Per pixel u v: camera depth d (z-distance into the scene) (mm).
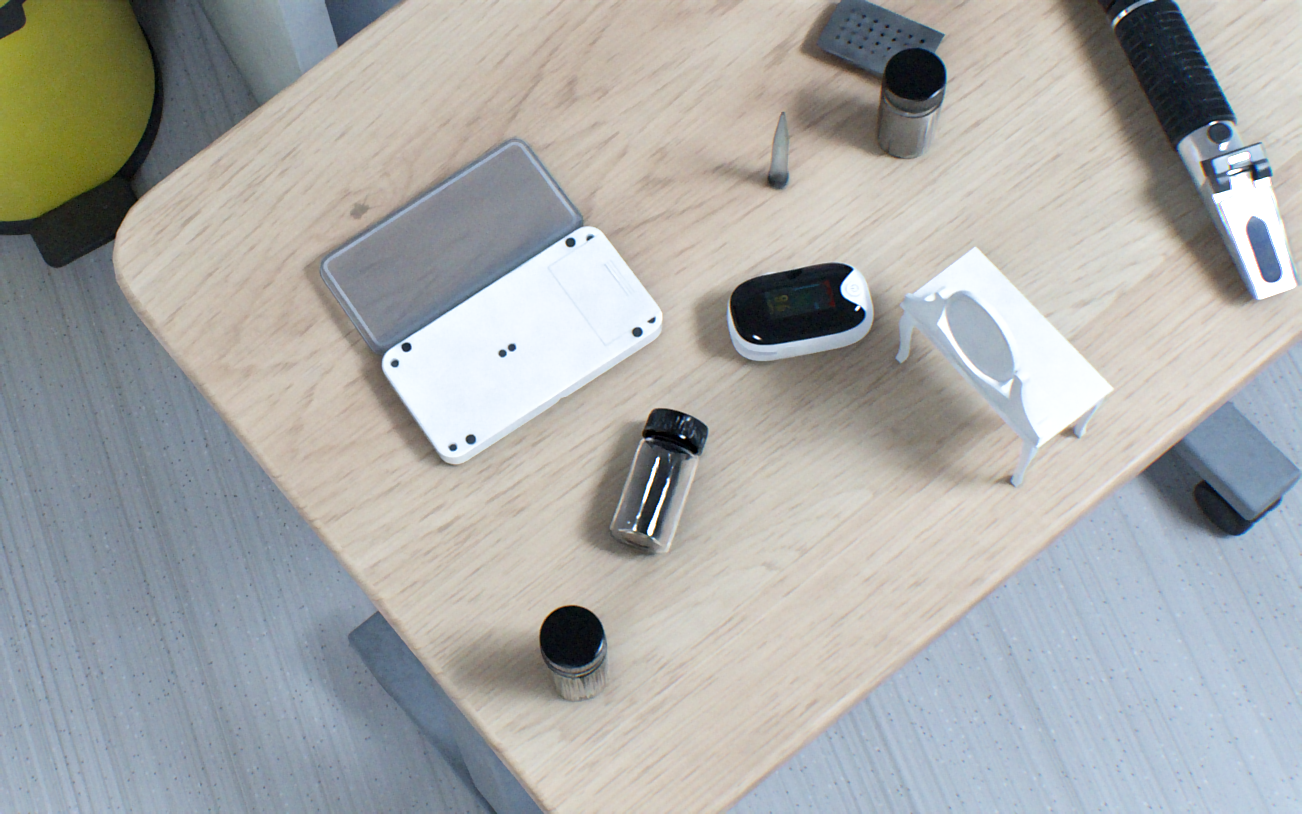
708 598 1074
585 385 1119
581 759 1056
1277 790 1824
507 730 1065
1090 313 1098
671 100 1166
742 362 1112
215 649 1979
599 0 1191
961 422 1088
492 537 1098
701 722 1055
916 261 1119
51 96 1959
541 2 1195
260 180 1181
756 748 1047
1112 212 1114
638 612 1076
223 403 1141
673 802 1044
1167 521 1909
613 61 1178
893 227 1126
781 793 1874
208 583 2001
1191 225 1106
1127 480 1079
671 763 1050
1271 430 1924
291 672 1963
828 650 1058
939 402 1092
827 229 1130
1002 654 1889
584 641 1014
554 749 1059
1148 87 1108
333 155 1180
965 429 1086
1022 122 1137
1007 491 1073
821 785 1872
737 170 1148
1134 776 1842
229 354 1149
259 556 2003
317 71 1199
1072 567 1907
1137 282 1100
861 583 1067
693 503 1091
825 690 1052
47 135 2001
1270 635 1866
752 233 1135
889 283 1116
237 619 1986
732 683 1059
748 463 1094
